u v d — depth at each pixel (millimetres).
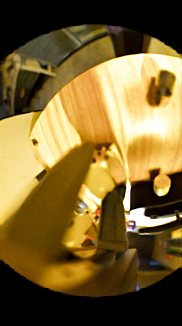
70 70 394
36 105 1041
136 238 2286
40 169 254
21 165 167
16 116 112
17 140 143
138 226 268
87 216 627
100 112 54
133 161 68
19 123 135
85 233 555
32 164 216
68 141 93
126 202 123
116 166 52
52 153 135
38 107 1062
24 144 175
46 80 536
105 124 59
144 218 65
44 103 936
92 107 53
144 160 61
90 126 67
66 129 81
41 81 548
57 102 60
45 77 481
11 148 124
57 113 71
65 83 573
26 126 168
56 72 415
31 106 1125
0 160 83
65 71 408
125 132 55
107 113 52
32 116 180
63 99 55
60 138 96
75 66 338
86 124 67
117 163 55
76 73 431
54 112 71
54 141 108
